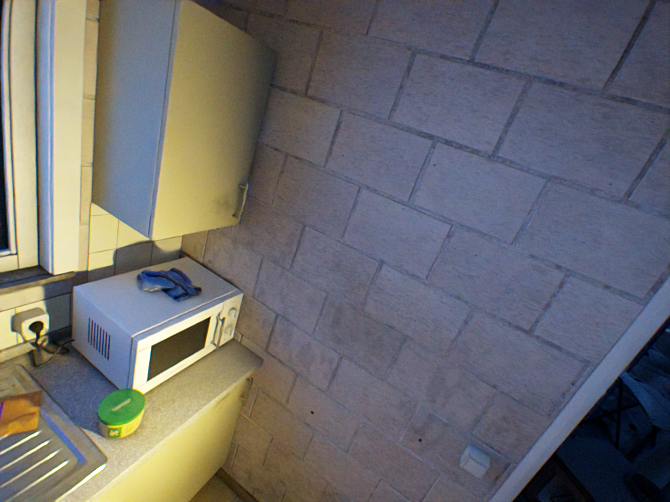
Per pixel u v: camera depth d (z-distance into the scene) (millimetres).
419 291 1021
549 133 791
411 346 1071
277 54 1077
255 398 1477
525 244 862
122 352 986
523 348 916
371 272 1082
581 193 786
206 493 1635
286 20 1044
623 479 1383
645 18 679
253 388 1462
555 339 875
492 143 850
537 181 821
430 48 870
